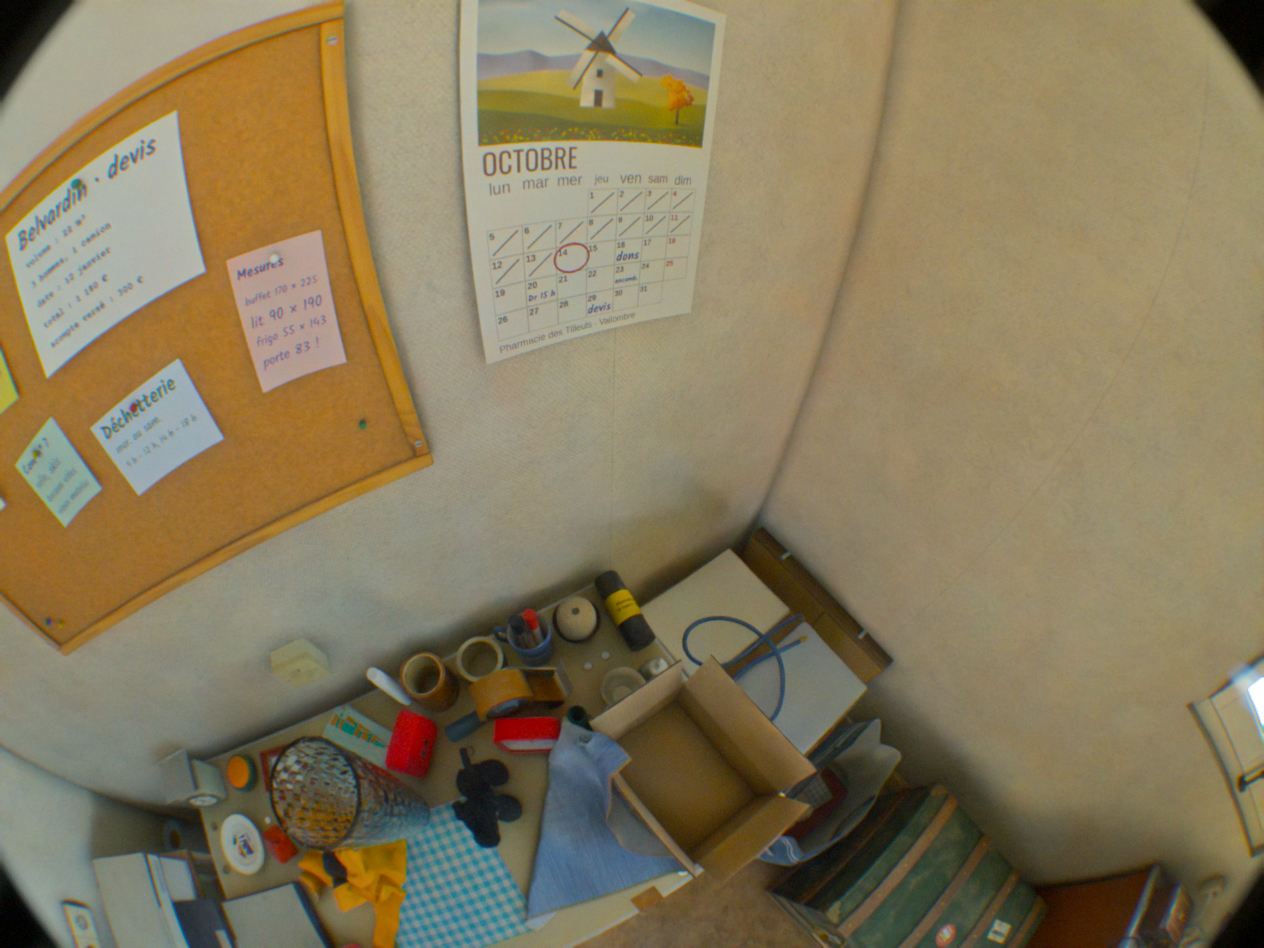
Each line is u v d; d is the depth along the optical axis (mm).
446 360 423
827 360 878
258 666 485
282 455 345
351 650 609
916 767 1002
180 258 170
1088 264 325
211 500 307
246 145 157
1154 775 257
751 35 308
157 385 209
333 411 359
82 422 153
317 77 156
